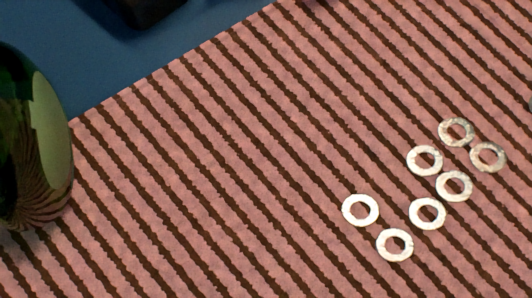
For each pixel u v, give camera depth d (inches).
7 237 19.30
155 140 20.29
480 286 18.87
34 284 18.86
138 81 20.94
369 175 19.94
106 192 19.75
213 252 19.17
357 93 20.82
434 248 19.22
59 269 19.00
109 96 20.93
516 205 19.65
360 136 20.35
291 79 20.98
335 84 20.92
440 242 19.28
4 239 19.28
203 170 19.98
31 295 18.76
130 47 21.50
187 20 21.83
